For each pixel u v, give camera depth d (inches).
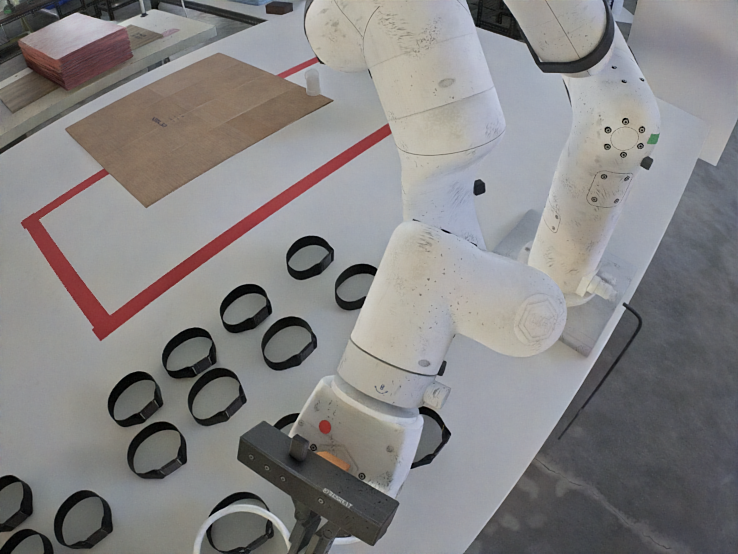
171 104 41.18
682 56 87.27
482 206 31.61
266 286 27.23
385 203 31.80
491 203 31.82
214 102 41.00
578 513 50.43
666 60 90.25
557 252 24.03
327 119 38.77
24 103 56.11
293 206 31.68
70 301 26.44
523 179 33.57
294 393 22.84
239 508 18.15
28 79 61.66
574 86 20.14
